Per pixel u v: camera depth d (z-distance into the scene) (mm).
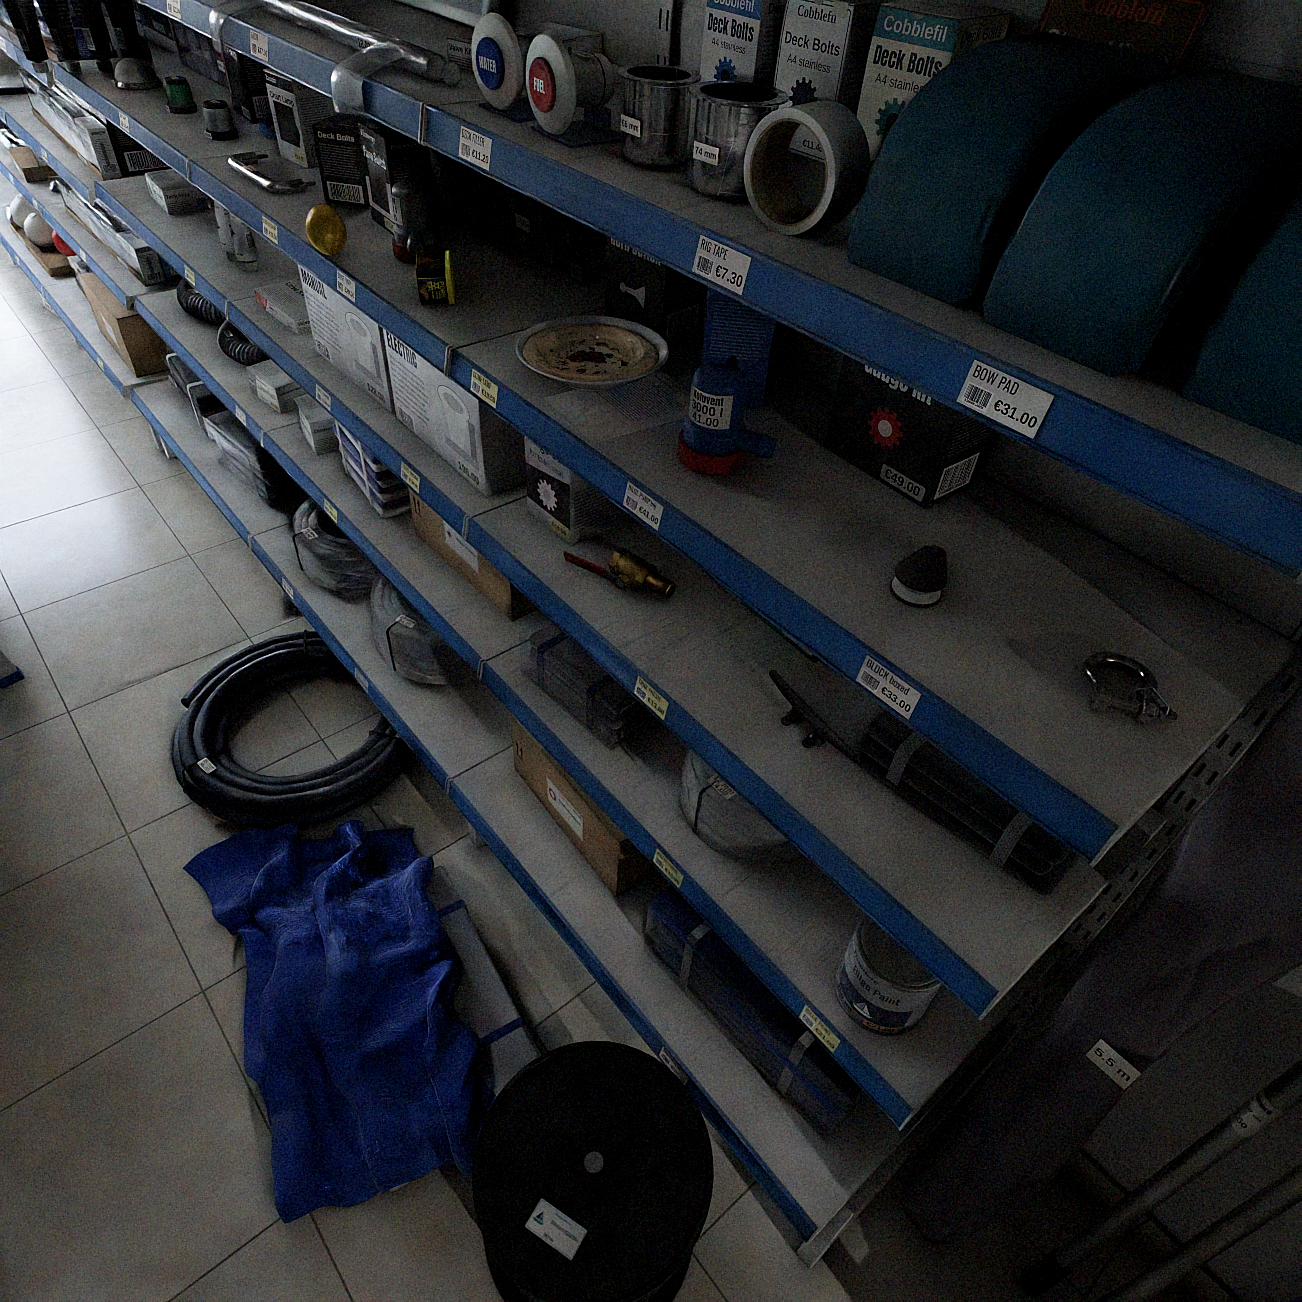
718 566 923
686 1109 1304
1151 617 866
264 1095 1548
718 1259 1422
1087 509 968
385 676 1946
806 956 1231
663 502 960
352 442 1906
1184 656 827
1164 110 573
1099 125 583
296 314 1825
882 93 840
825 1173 1277
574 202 860
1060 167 586
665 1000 1450
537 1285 1140
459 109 1001
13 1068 1572
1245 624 867
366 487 1915
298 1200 1408
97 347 3021
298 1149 1446
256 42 1267
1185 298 563
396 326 1294
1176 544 908
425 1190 1469
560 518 1342
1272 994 1093
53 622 2395
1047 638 835
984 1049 1421
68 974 1699
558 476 1293
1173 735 753
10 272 4022
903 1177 1523
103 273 2825
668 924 1378
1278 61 692
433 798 2044
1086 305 585
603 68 907
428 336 1235
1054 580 901
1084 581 903
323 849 1918
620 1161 1249
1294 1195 1035
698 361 1217
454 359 1200
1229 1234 1113
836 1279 1411
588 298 1353
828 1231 1280
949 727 763
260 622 2440
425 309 1291
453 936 1692
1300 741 751
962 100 640
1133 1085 1343
